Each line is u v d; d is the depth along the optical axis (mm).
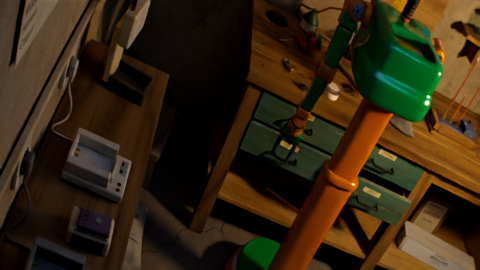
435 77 1817
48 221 1307
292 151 2296
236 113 2410
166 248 2633
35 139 1386
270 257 2618
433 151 2489
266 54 2408
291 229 2295
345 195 2147
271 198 2806
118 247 1348
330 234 2814
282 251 2335
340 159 2076
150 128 1695
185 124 3201
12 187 1176
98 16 1929
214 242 2791
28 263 1135
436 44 2010
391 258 2893
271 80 2279
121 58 1869
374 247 2761
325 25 2841
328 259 3064
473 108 3026
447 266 2970
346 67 2668
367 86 1832
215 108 3093
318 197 2160
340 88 2495
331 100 2384
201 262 2668
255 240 2651
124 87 1721
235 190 2730
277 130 2497
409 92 1834
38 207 1320
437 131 2608
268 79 2276
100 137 1482
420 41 1898
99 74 1762
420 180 2531
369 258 2801
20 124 1139
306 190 2956
